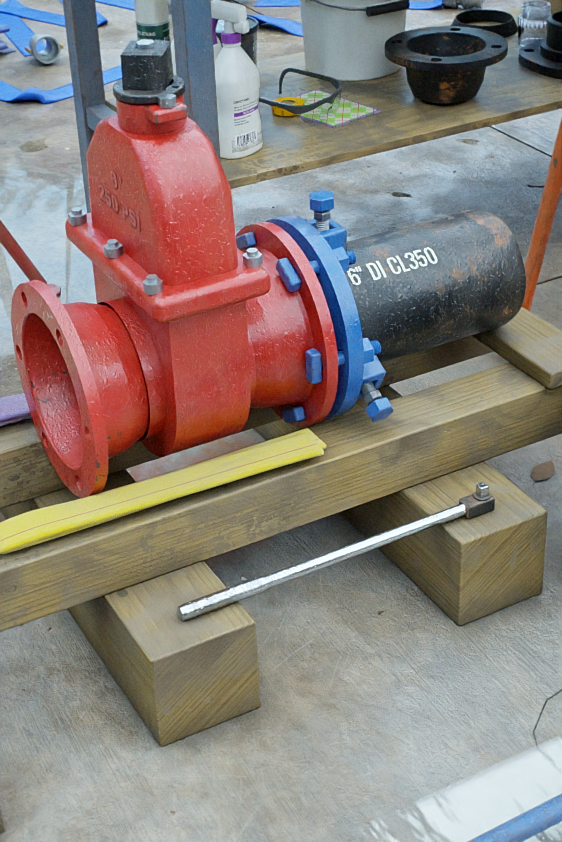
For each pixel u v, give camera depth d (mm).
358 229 3046
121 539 1767
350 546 1833
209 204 1673
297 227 1883
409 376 2221
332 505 1915
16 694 1854
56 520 1747
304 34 2904
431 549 1940
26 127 3657
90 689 1857
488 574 1913
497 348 2092
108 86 3907
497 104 2736
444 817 1649
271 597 2004
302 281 1833
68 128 3639
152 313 1680
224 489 1828
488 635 1918
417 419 1954
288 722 1792
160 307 1671
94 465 1745
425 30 2801
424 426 1938
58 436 1906
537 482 2219
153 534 1788
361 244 1962
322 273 1850
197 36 2310
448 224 2009
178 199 1656
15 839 1647
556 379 2000
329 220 1930
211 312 1738
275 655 1900
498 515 1910
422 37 2780
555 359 2022
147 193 1662
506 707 1800
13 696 1851
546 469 2244
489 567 1908
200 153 1676
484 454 2013
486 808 1658
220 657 1741
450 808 1660
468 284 1974
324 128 2661
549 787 1682
